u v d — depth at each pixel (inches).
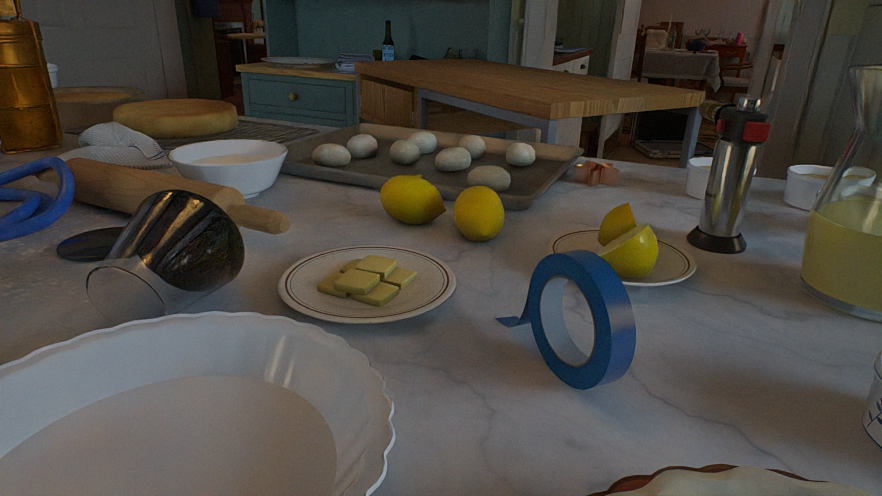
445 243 25.39
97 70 130.63
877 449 13.92
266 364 15.49
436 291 19.90
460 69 71.71
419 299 19.42
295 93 108.74
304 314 18.25
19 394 13.43
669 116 214.01
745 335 18.68
